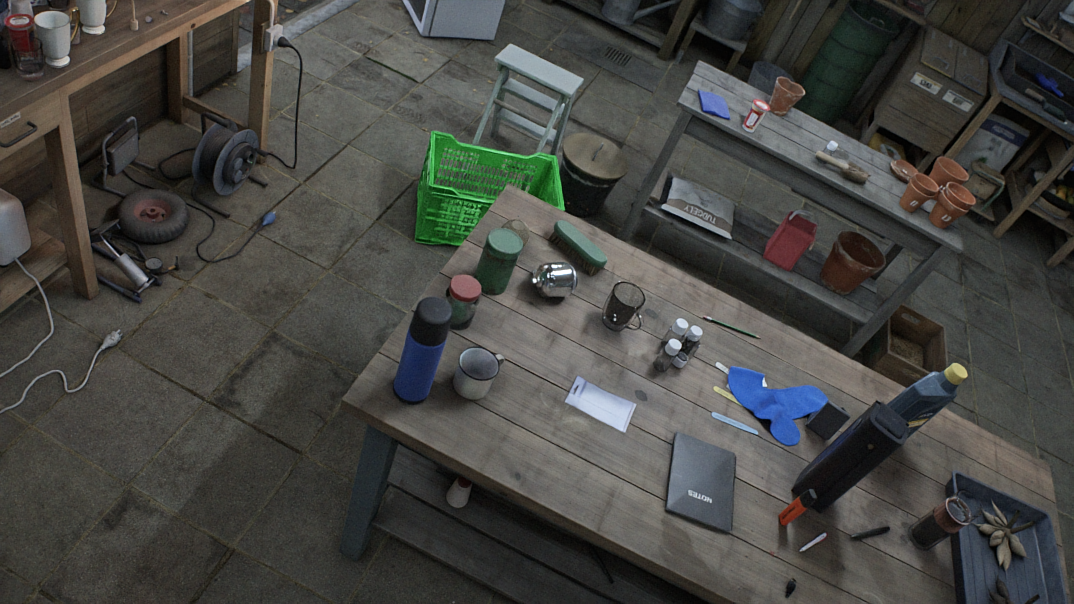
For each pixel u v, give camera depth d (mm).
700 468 1648
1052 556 1770
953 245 2766
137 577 1860
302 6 3956
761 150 2825
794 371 1983
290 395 2370
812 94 4817
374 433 1621
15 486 1898
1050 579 1740
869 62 4578
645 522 1524
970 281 4258
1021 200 4624
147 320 2379
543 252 1982
